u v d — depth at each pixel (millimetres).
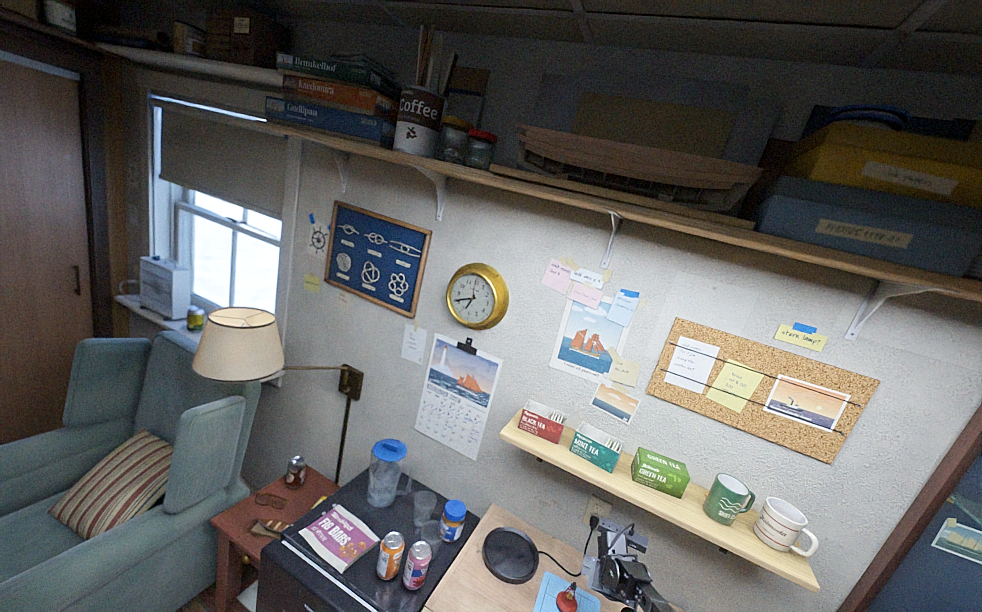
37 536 1302
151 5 1669
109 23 1761
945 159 592
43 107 1684
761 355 948
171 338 1617
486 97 1134
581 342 1139
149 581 1277
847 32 701
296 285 1599
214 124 1674
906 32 662
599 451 1026
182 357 1558
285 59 1095
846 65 827
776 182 693
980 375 802
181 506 1291
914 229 611
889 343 853
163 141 1833
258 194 1626
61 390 2062
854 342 878
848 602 944
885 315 848
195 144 1742
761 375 955
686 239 982
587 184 867
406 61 1221
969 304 791
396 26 1209
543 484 1274
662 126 927
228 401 1372
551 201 1107
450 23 1089
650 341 1060
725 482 975
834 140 631
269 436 1851
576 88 1003
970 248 587
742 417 989
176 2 1540
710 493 954
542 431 1094
